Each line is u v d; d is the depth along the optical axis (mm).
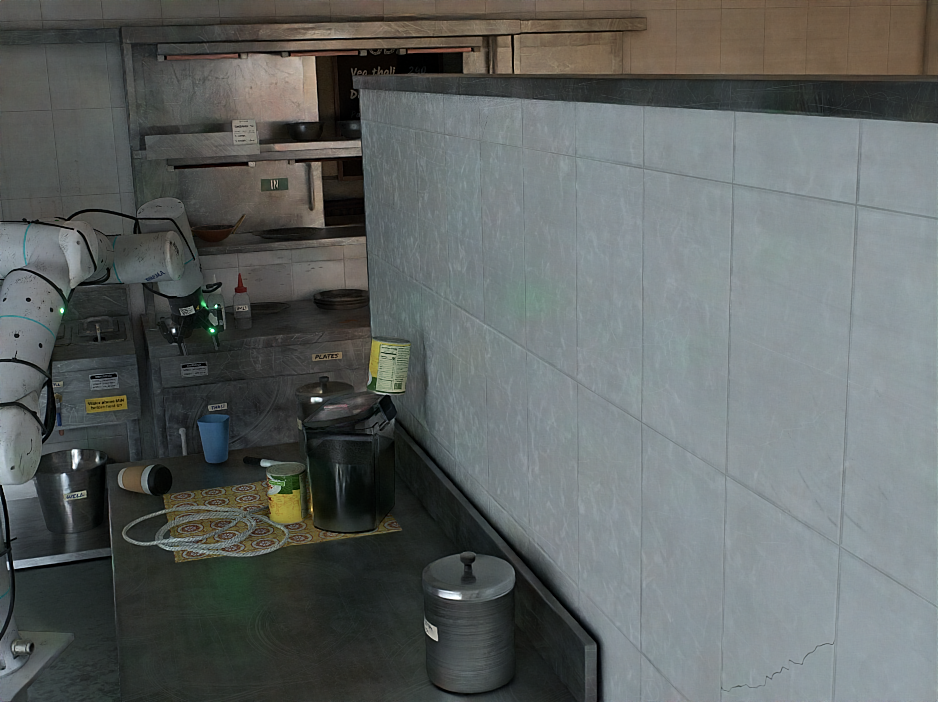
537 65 4601
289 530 2280
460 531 2142
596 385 1544
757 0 4857
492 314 1932
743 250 1158
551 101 1597
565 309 1622
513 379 1862
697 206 1238
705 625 1313
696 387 1279
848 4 4984
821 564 1080
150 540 2260
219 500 2454
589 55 4655
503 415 1928
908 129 907
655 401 1380
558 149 1590
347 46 4156
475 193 1956
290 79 4335
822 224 1027
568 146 1556
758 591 1194
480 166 1916
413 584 2035
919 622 953
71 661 3599
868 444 995
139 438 3850
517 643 1818
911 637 965
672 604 1389
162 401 3906
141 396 4460
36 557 3835
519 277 1789
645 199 1353
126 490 2533
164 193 4291
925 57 5134
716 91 1154
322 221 4484
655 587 1430
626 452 1473
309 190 4445
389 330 2652
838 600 1060
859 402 1001
